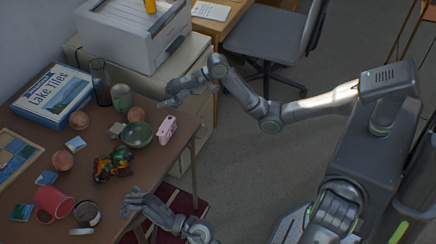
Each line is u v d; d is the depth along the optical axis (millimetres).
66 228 1458
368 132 1256
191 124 1760
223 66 1539
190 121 1771
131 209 1297
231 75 1581
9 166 1597
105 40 1878
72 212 1496
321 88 2921
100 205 1515
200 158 2528
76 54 2032
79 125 1685
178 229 1302
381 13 3479
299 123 2716
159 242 2180
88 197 1535
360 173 1167
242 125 2697
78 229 1368
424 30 3346
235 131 2664
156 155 1657
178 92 1568
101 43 1906
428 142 1113
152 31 1800
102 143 1689
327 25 3368
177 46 1973
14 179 1574
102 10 1927
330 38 3266
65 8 2004
